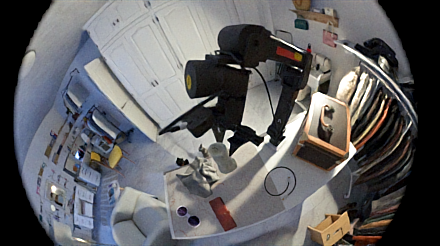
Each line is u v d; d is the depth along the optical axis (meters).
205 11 1.175
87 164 2.173
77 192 1.165
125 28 0.981
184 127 0.180
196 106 0.131
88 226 0.837
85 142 2.150
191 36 1.411
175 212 0.479
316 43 0.927
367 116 0.359
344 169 0.838
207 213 0.445
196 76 0.146
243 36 0.134
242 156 0.582
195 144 1.951
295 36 1.209
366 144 0.429
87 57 1.204
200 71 0.147
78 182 1.383
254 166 0.528
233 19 1.336
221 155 0.261
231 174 0.541
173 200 0.527
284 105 0.363
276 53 0.185
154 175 1.788
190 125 0.179
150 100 1.947
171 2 0.960
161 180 1.690
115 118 2.508
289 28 1.209
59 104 1.266
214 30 1.422
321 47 0.886
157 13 1.007
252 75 2.169
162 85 1.830
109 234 1.002
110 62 1.203
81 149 2.000
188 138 2.081
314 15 0.647
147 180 1.757
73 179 1.365
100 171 2.361
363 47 0.254
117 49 1.129
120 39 1.048
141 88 1.730
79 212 0.955
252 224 0.360
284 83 0.330
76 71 1.206
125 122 2.715
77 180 1.382
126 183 1.829
